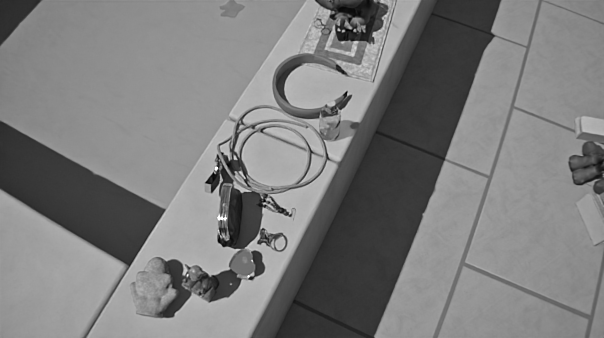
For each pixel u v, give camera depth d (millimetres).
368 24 998
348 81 931
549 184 1370
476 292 1230
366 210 1357
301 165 845
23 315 731
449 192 1374
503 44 1639
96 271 765
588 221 1282
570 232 1295
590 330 1162
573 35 1656
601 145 1427
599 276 1231
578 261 1253
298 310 1229
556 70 1578
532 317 1189
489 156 1424
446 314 1208
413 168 1416
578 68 1580
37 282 758
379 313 1218
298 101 912
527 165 1404
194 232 792
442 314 1209
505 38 1655
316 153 866
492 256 1275
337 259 1292
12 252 785
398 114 1509
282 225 792
